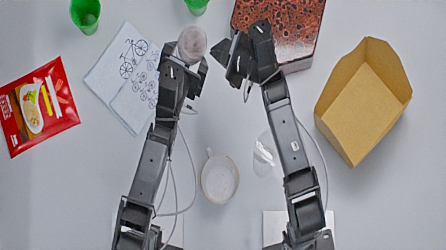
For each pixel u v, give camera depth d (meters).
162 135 3.201
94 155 3.532
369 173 3.519
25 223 3.494
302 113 3.554
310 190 3.033
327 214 3.481
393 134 3.541
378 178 3.516
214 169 3.515
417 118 3.550
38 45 3.596
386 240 3.481
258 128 3.546
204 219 3.495
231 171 3.503
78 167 3.525
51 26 3.607
